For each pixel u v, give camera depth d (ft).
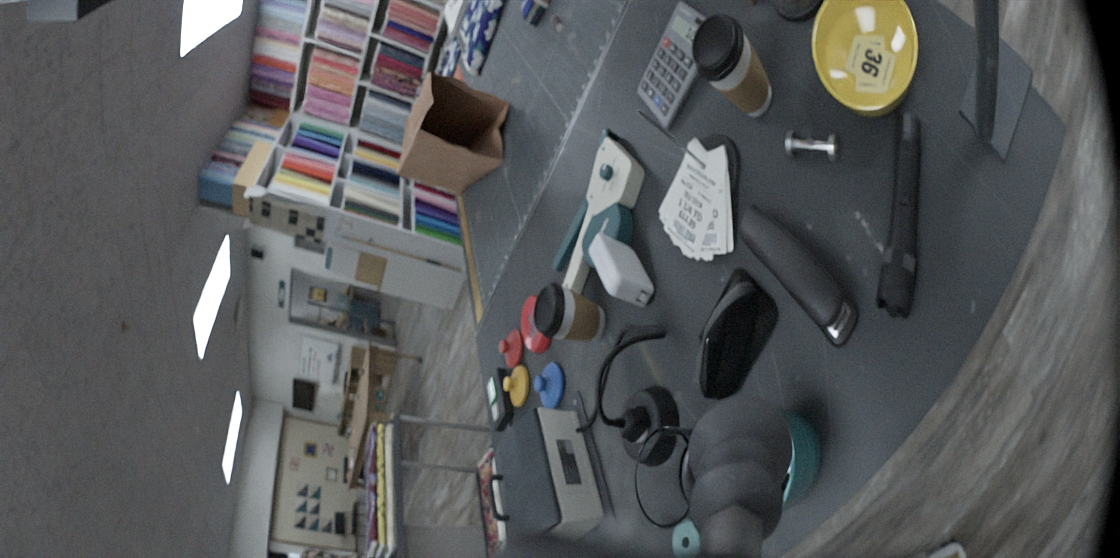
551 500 1.568
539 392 2.343
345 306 29.949
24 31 1.508
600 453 1.749
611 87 2.047
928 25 0.411
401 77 12.681
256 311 18.832
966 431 1.116
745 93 1.023
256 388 22.439
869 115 0.644
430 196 13.226
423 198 13.002
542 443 1.729
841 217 0.803
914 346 0.541
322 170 11.442
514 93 3.436
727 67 0.958
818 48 0.781
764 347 1.049
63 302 3.474
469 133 4.223
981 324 0.328
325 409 24.741
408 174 4.152
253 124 11.176
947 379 0.425
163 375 8.123
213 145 9.597
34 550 2.286
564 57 2.620
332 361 22.022
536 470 1.686
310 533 20.428
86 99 3.237
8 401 2.109
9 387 2.145
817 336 0.862
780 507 0.166
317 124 12.962
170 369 8.633
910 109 0.536
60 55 2.350
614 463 1.648
